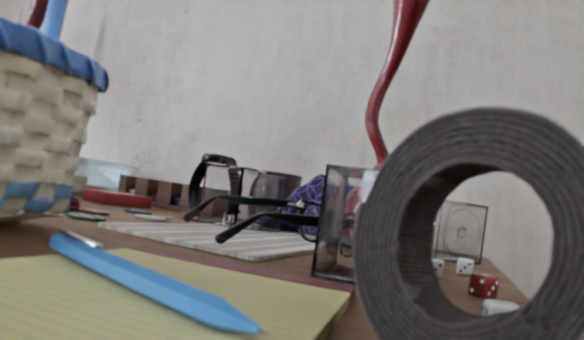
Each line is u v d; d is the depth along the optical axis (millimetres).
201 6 1012
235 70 968
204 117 981
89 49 1109
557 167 118
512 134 128
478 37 819
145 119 1030
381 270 151
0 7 1253
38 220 363
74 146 310
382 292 150
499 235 779
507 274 769
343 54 897
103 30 1100
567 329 113
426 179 145
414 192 147
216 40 991
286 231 650
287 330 143
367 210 158
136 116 1039
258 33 960
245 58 964
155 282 149
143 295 157
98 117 1076
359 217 160
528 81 785
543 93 775
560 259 115
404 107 851
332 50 905
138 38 1060
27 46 227
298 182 767
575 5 768
